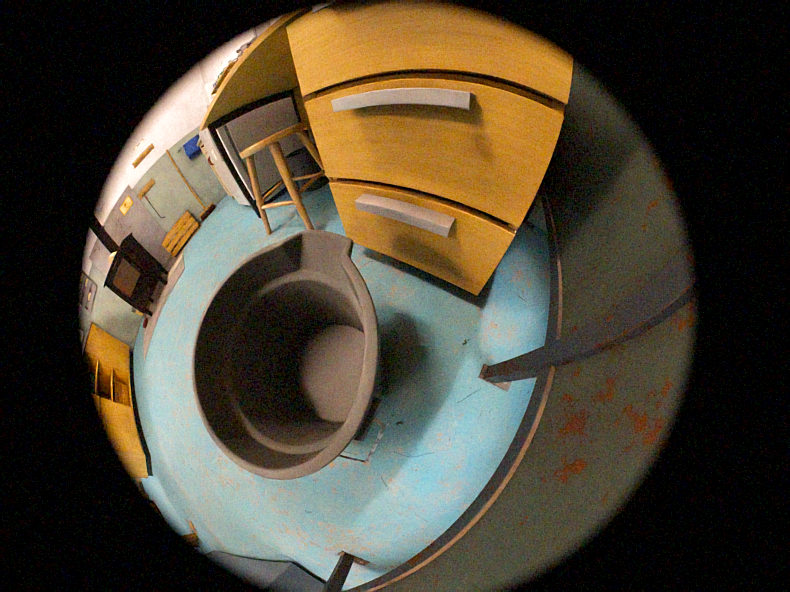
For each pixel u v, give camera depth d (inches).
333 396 15.87
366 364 5.88
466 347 17.27
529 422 5.97
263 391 11.52
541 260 21.52
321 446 6.74
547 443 4.13
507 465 5.16
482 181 7.59
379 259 23.05
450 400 15.14
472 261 13.34
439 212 11.24
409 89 3.82
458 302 19.55
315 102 6.10
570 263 8.10
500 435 12.72
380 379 13.21
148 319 25.88
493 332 17.64
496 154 5.74
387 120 6.65
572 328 6.37
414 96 4.12
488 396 14.80
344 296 10.72
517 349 16.46
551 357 6.80
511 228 9.39
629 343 2.10
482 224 10.05
